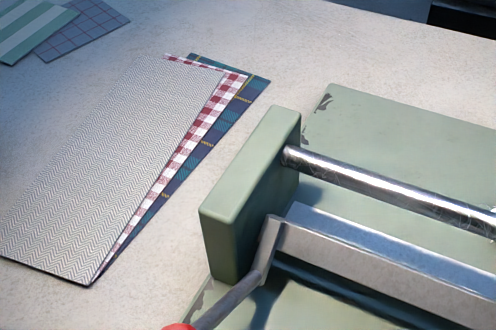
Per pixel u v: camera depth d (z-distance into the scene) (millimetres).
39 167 482
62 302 392
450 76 543
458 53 567
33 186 460
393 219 405
